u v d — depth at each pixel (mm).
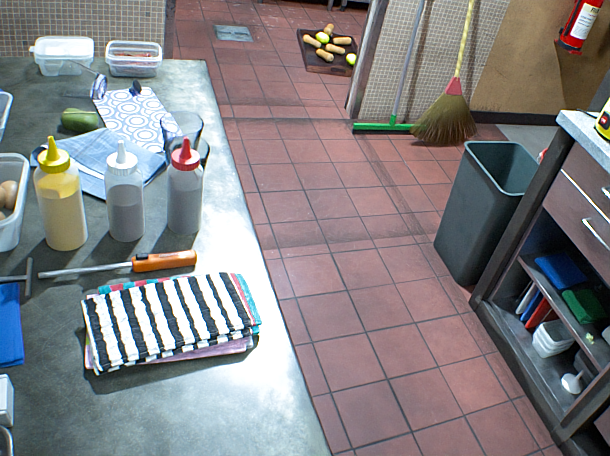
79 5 1908
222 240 931
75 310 729
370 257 2155
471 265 2108
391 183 2590
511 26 2973
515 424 1758
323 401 1605
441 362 1865
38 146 950
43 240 798
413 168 2752
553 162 1658
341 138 2756
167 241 888
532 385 1831
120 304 726
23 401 603
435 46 2845
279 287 1889
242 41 3262
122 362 667
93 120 1020
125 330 699
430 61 2900
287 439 698
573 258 1993
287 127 2679
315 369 1682
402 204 2490
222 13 3499
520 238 1866
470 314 2088
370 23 2638
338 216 2284
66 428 602
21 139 947
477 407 1766
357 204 2386
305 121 2773
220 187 1034
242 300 807
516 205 1924
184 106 1202
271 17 3684
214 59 2982
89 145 962
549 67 3330
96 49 2059
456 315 2061
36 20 1859
